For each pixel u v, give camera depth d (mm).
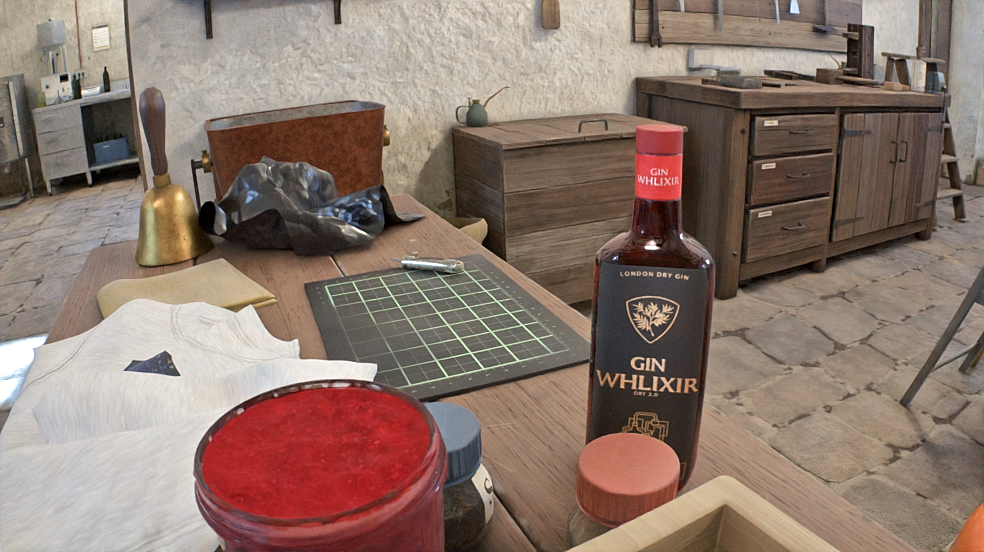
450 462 262
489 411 392
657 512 147
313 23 2237
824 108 2541
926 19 4578
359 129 1912
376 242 713
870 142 2717
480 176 2399
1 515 271
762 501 147
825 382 1961
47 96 5437
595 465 247
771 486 308
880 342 2185
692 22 2883
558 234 2376
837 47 3354
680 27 2864
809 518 282
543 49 2651
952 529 1251
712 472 324
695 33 2909
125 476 284
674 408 290
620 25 2761
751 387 1977
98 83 5890
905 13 3599
